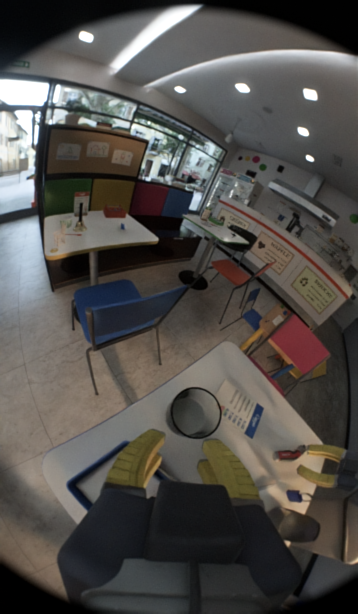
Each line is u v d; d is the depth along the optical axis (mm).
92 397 808
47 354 830
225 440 287
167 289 1740
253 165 3493
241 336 1667
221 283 2264
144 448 105
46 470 123
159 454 137
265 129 1696
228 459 102
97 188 1066
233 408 346
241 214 2557
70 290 1247
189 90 1067
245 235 1931
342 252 2800
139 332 806
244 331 1740
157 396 312
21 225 1591
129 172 1178
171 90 1114
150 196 1519
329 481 145
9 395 524
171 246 1852
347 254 2668
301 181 2817
